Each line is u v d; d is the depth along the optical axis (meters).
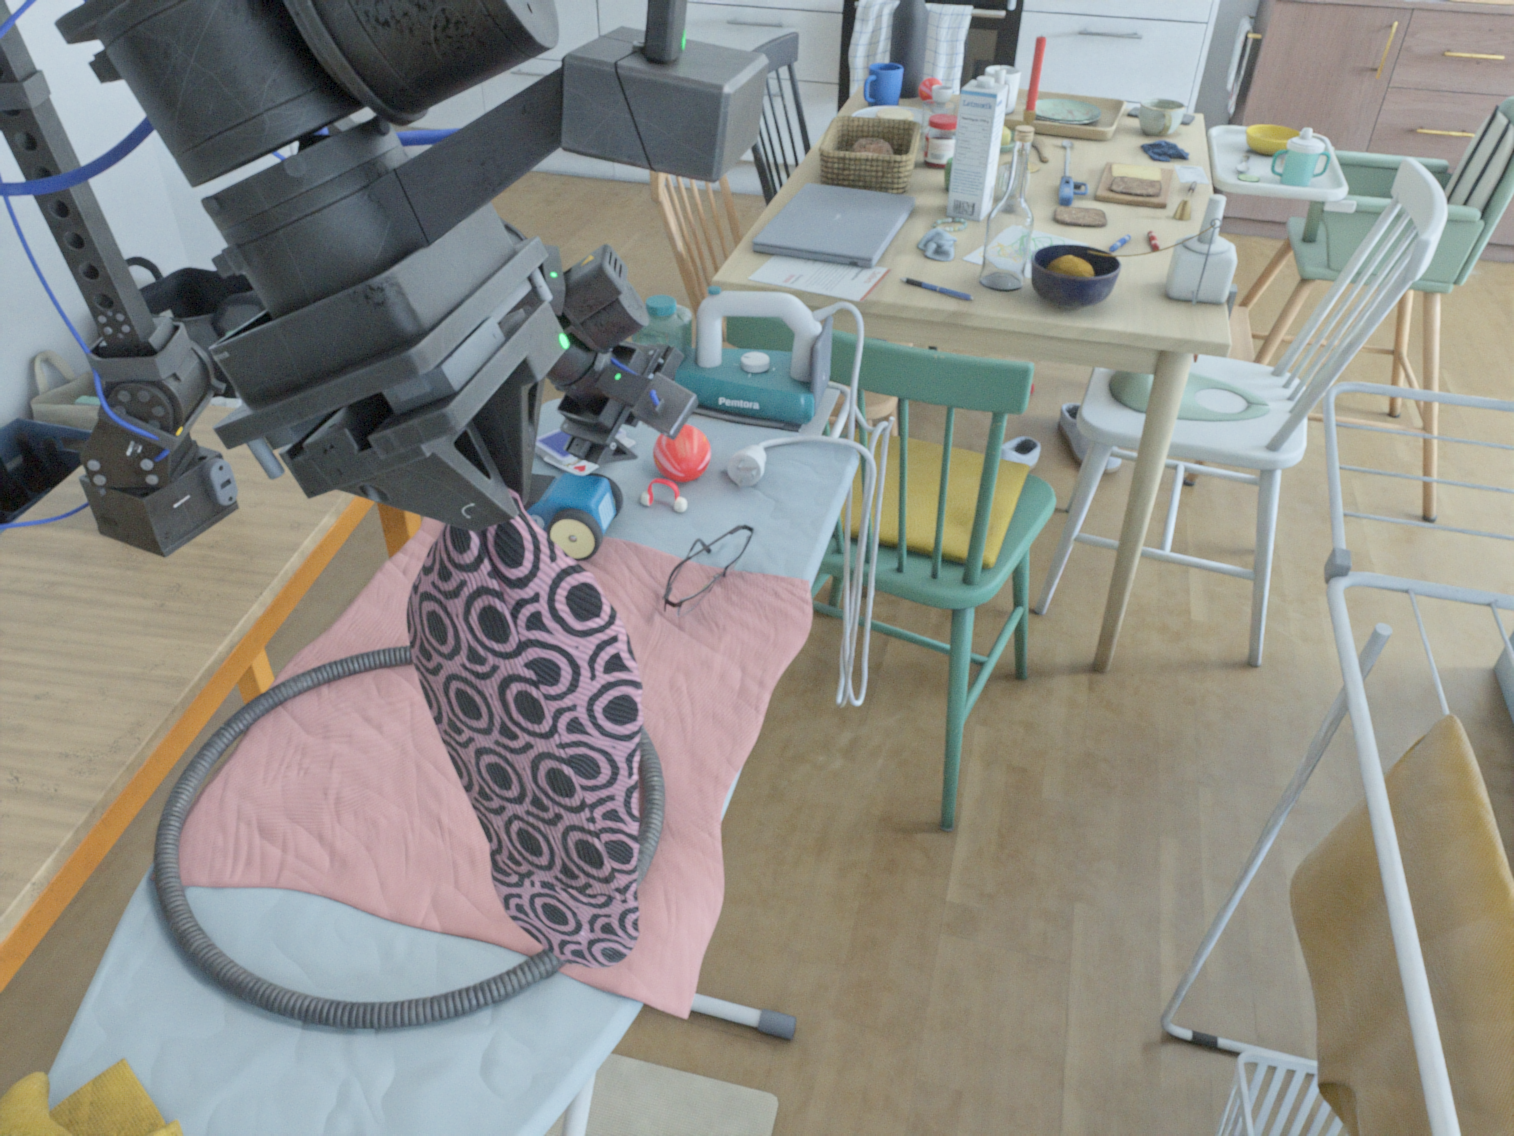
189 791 0.841
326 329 0.304
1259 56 3.807
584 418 1.069
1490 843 0.800
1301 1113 1.424
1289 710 2.197
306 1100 0.672
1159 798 2.018
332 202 0.306
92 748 0.897
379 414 0.345
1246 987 1.723
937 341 1.989
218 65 0.288
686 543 1.117
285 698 0.926
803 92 4.109
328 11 0.278
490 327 0.336
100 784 0.868
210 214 0.310
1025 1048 1.642
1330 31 3.694
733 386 1.314
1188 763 2.085
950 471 1.972
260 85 0.292
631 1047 1.638
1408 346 3.446
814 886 1.862
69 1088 0.676
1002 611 2.428
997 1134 1.543
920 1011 1.687
